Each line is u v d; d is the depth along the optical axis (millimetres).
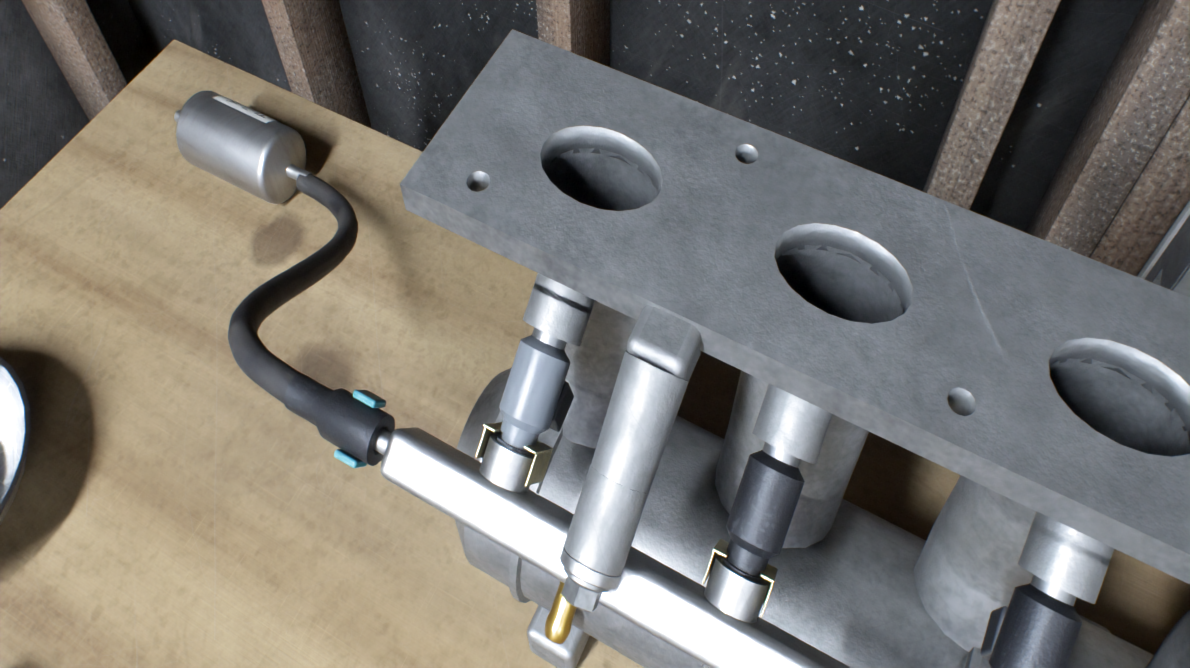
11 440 509
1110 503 252
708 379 548
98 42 1261
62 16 1201
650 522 386
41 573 485
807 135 909
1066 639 269
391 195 627
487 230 308
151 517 502
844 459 348
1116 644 369
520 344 324
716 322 285
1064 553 268
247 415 536
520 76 345
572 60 349
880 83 826
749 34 862
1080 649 359
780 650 290
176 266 595
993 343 280
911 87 813
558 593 394
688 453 404
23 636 467
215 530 498
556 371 320
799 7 815
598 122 332
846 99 857
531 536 314
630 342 284
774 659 290
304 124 664
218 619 472
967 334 282
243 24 1273
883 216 307
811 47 837
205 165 610
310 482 513
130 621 471
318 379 549
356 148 650
